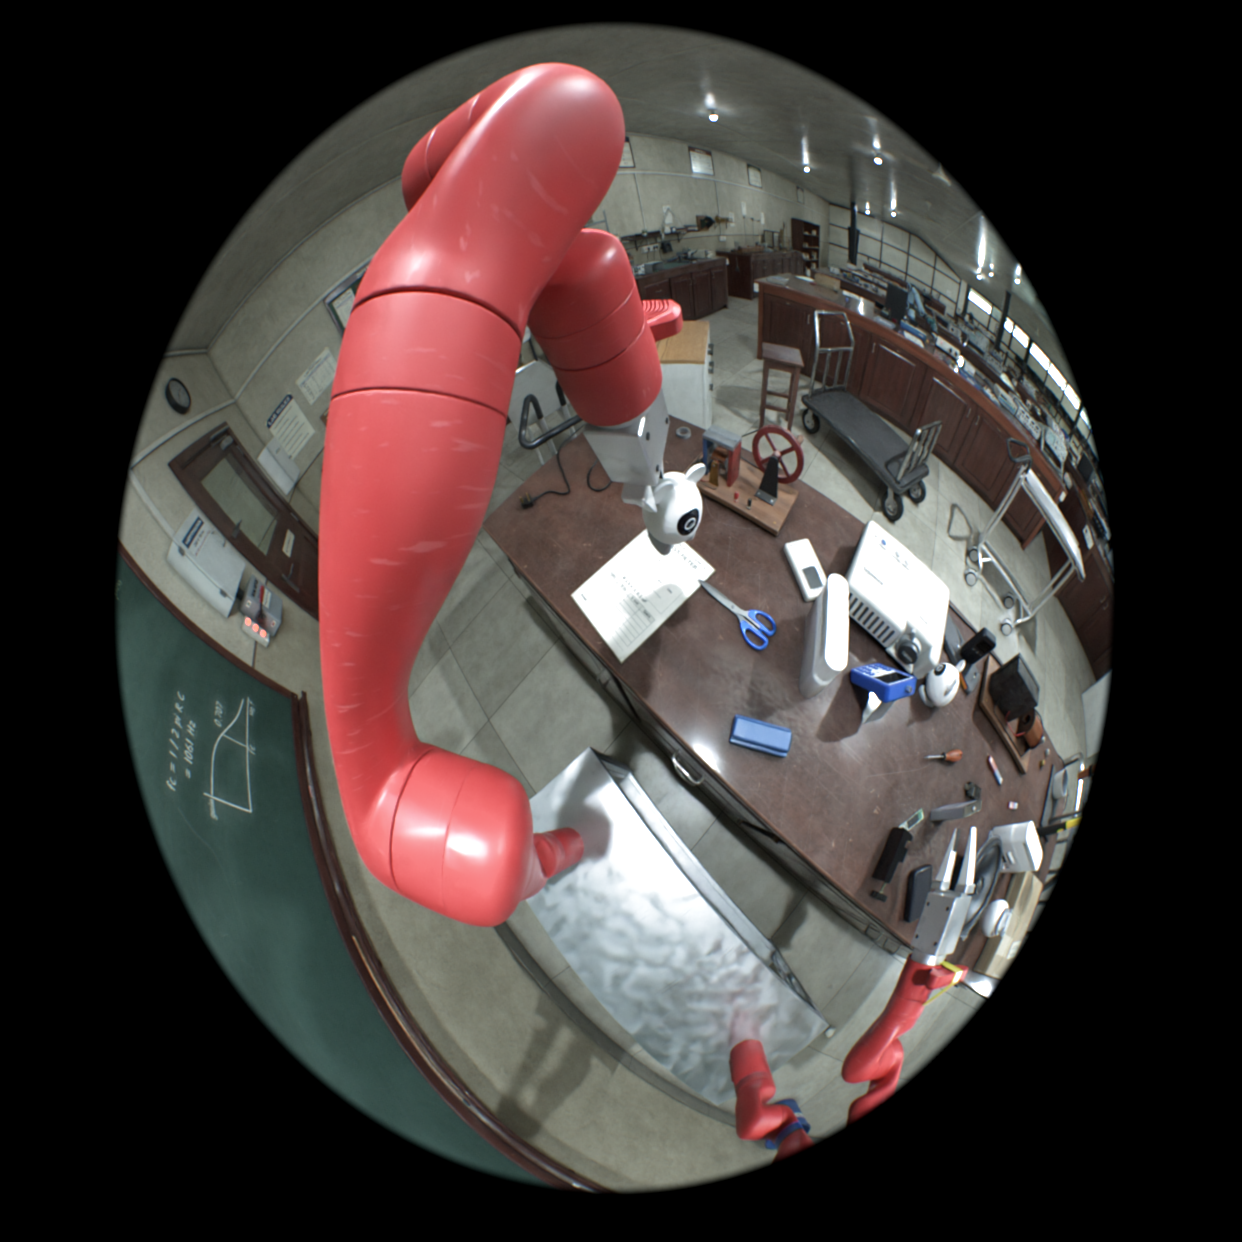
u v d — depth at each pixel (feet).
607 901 1.984
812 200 12.706
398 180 2.568
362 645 0.269
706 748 1.821
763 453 6.900
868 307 5.537
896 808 1.254
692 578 2.359
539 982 2.886
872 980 1.709
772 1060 0.821
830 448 6.594
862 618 1.764
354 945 1.277
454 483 0.258
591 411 0.635
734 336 10.630
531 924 3.622
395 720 0.397
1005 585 3.479
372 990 1.011
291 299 2.691
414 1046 0.780
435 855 0.349
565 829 2.202
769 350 5.712
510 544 2.972
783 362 5.443
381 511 0.218
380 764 0.370
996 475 3.648
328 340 4.533
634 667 2.164
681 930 1.758
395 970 1.485
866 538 1.821
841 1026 1.427
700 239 11.117
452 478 0.254
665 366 5.061
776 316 7.439
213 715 1.112
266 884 0.819
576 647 3.770
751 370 8.946
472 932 2.952
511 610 6.376
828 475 6.205
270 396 3.788
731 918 2.863
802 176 7.869
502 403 0.285
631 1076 1.726
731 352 9.832
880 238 12.616
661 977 1.576
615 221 8.213
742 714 1.857
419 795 0.395
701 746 1.834
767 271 12.585
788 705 1.801
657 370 0.602
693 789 4.218
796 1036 0.906
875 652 1.756
